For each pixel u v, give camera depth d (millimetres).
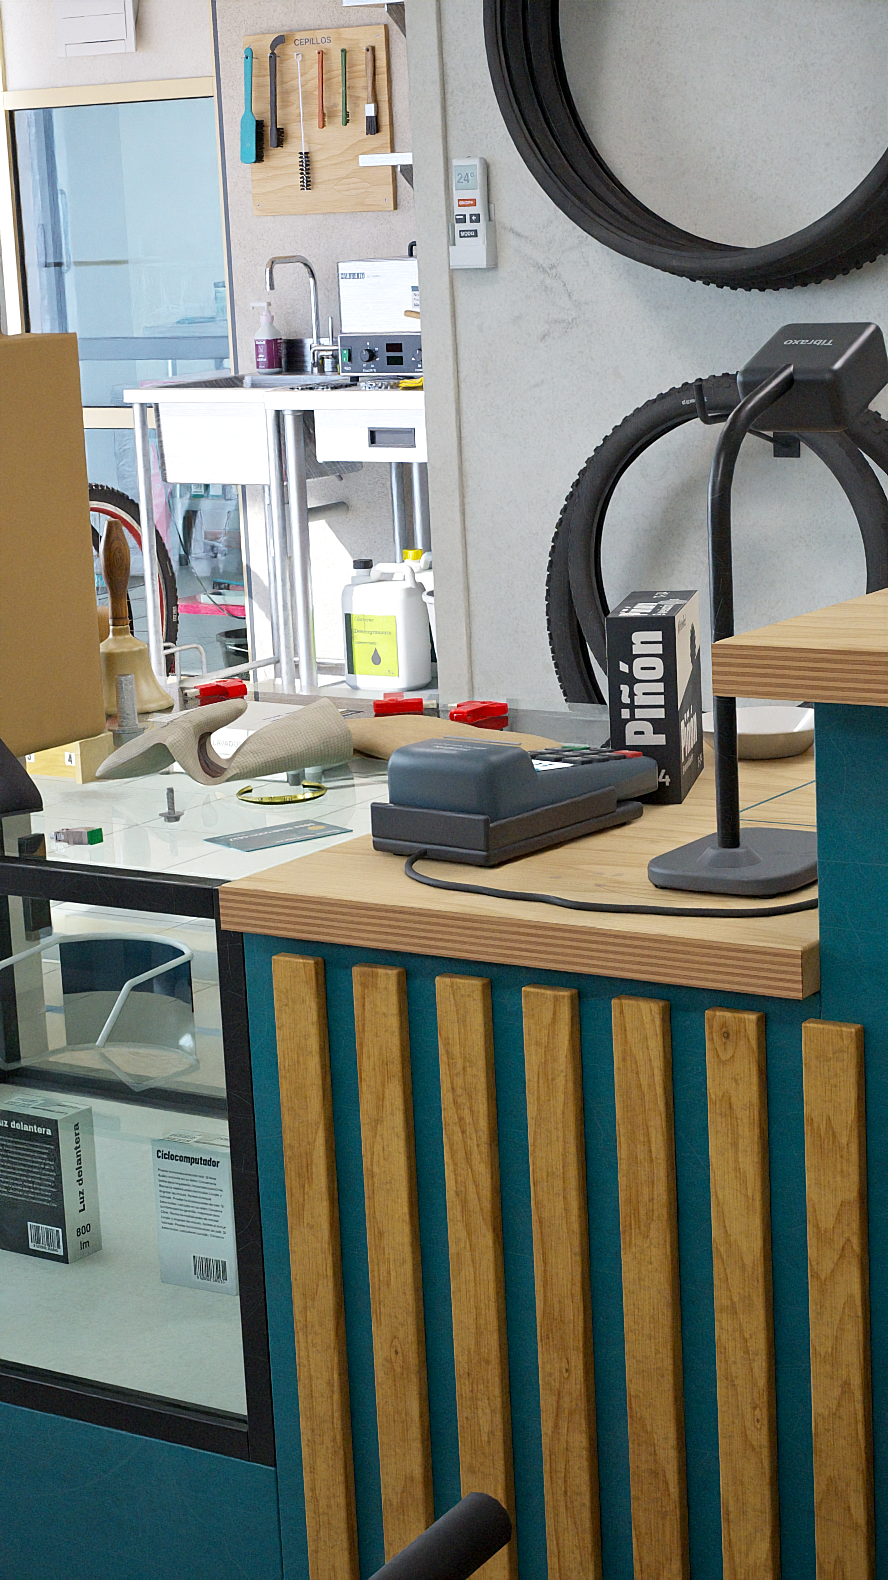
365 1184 1913
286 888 1902
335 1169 1937
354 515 7361
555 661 4282
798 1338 1771
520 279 4332
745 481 4195
